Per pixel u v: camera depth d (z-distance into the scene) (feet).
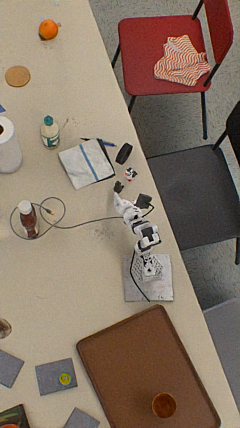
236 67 10.438
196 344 6.117
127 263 6.376
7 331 6.102
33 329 6.119
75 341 6.086
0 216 6.597
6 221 6.576
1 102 7.176
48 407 5.826
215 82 10.298
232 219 7.707
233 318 7.197
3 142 6.123
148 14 10.832
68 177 6.814
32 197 6.700
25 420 5.714
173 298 6.299
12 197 6.692
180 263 6.454
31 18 7.690
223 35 7.684
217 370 6.022
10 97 7.209
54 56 7.468
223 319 7.188
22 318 6.160
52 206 6.665
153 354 6.049
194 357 6.065
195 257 9.030
